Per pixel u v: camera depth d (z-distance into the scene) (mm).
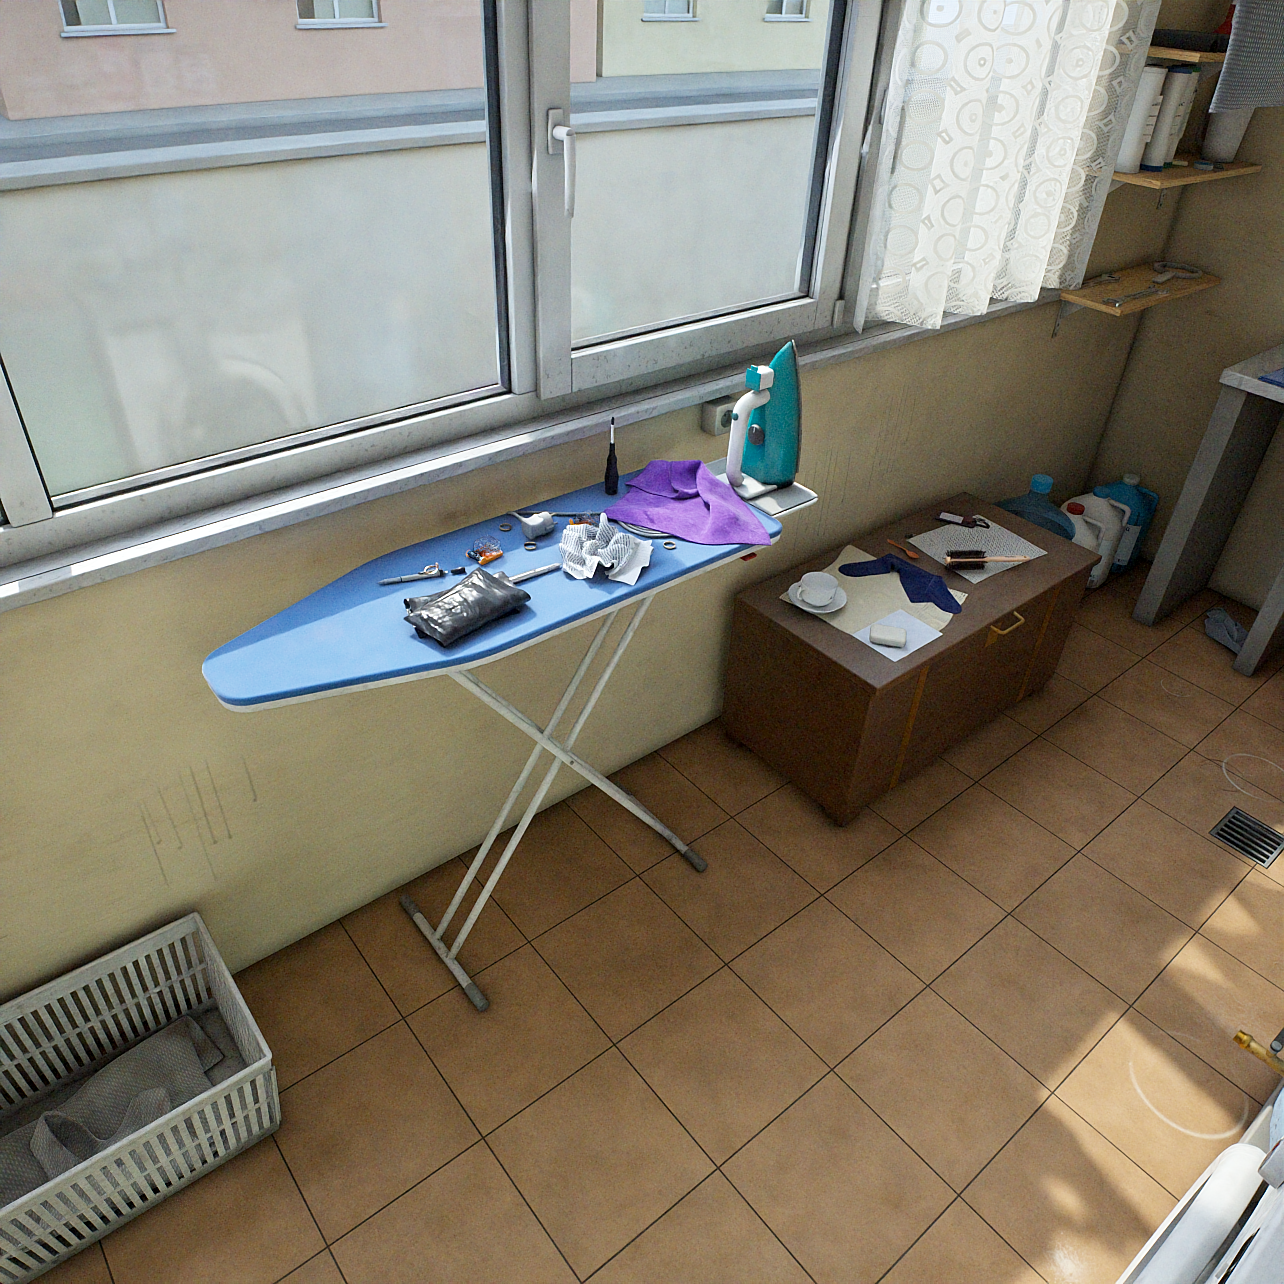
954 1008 1938
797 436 1844
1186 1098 1788
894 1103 1769
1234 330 2955
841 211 2046
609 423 1829
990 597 2345
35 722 1423
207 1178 1613
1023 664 2572
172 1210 1567
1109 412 3360
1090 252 2486
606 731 2358
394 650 1409
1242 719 2722
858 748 2158
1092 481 3512
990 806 2408
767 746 2429
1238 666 2901
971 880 2212
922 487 2769
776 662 2283
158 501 1434
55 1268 1485
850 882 2196
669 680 2425
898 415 2510
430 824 2108
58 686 1419
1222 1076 1826
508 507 1816
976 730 2646
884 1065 1831
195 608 1504
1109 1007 1947
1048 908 2151
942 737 2446
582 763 2069
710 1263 1537
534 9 1415
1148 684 2842
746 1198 1623
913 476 2707
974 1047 1867
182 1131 1500
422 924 2035
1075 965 2028
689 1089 1780
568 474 1872
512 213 1579
